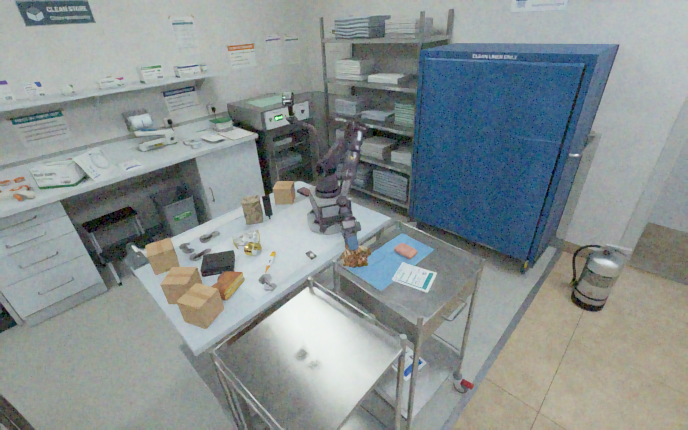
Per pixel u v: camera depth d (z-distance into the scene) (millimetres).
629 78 2087
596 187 2439
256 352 1095
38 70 2359
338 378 1000
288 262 1488
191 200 2929
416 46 2984
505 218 2368
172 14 2832
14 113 2342
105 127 2750
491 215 2457
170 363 2059
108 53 2609
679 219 2264
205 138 2948
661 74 1983
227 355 1091
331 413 913
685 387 1762
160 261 1446
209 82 3235
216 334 1167
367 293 1308
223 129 3208
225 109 3438
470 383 1752
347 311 1225
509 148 2174
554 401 1737
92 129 2692
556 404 1723
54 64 2408
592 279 2126
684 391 1744
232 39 3260
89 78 2575
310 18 3726
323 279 2152
